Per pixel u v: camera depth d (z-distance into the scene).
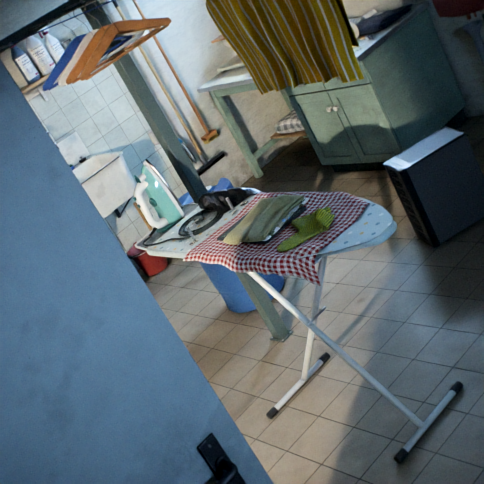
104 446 1.391
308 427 3.252
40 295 1.311
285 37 1.860
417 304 3.629
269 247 2.682
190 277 5.081
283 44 1.902
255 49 1.952
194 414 1.498
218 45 5.922
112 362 1.394
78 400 1.359
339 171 5.391
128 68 3.366
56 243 1.324
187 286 4.985
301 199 2.852
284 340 3.900
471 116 5.139
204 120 5.878
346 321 3.788
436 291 3.645
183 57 5.751
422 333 3.426
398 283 3.855
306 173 5.661
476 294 3.481
